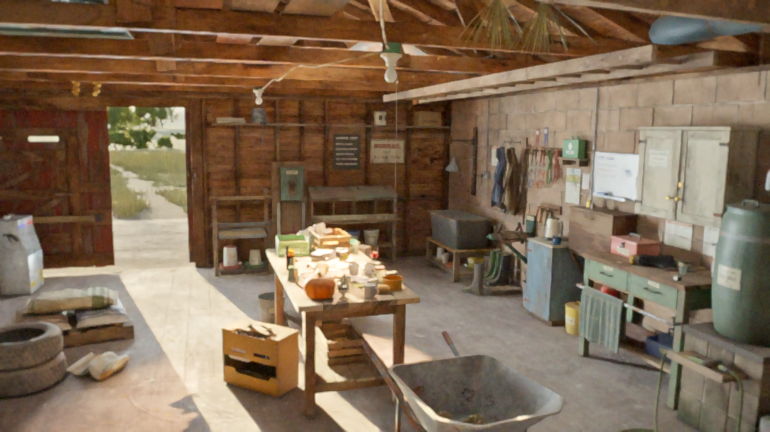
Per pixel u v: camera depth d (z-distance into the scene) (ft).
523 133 21.850
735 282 10.929
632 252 14.820
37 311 15.955
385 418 12.311
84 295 16.692
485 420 9.686
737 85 12.923
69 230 24.155
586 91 18.166
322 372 12.869
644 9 7.224
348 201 27.096
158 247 29.705
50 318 15.873
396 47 10.304
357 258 16.032
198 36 24.468
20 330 14.318
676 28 11.923
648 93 15.607
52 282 22.581
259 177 26.072
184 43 12.923
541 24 6.934
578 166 18.142
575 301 18.465
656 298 13.154
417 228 28.748
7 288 20.714
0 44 11.820
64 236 24.056
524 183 21.769
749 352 10.561
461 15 10.828
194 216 25.161
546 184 20.482
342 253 15.716
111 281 22.924
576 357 15.815
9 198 23.223
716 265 11.478
